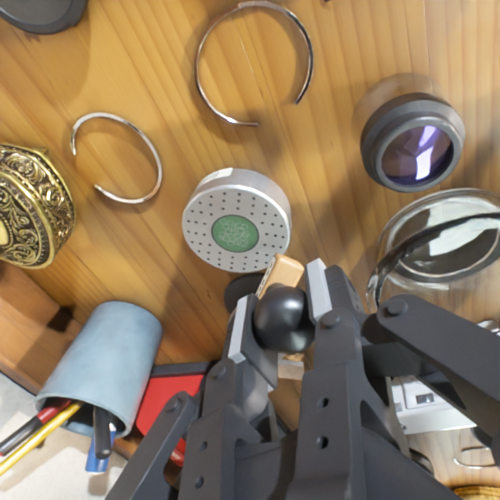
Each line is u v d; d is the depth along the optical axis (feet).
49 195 0.726
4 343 0.928
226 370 0.381
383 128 0.501
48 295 1.079
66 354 0.931
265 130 0.657
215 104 0.639
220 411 0.310
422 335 0.267
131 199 0.799
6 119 0.718
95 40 0.598
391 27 0.528
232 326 0.482
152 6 0.554
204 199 0.675
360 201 0.725
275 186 0.708
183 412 0.370
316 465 0.218
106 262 0.954
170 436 0.354
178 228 0.841
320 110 0.620
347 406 0.238
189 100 0.641
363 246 0.799
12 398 0.987
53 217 0.741
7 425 0.960
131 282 0.994
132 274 0.971
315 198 0.736
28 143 0.747
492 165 0.640
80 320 1.155
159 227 0.847
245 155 0.695
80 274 1.002
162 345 1.183
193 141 0.691
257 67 0.590
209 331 1.094
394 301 0.306
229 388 0.354
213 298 0.989
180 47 0.586
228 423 0.303
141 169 0.749
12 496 0.934
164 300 1.025
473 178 0.661
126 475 0.342
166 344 1.176
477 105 0.580
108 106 0.670
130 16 0.568
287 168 0.701
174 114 0.662
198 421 0.318
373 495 0.204
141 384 0.950
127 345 0.952
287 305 0.409
